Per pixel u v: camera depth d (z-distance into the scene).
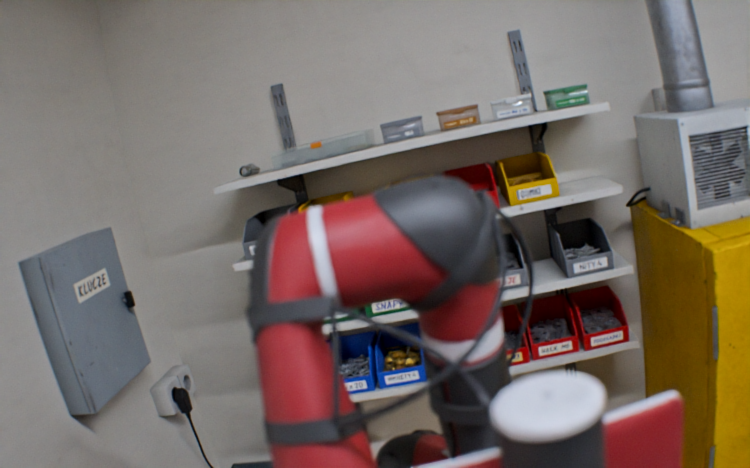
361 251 0.536
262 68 1.293
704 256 0.851
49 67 1.085
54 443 0.917
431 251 0.535
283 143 1.314
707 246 0.835
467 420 0.633
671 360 1.098
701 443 0.938
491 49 1.228
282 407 0.523
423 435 0.882
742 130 0.879
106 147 1.292
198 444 1.386
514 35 1.204
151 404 1.287
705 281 0.859
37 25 1.043
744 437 0.867
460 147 1.284
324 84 1.286
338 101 1.291
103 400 1.007
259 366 0.547
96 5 1.292
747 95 1.169
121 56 1.321
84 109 1.213
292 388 0.522
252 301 0.551
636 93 1.209
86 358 0.985
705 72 0.978
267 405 0.537
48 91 1.077
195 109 1.330
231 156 1.346
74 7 1.191
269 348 0.531
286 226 0.558
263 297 0.537
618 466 0.434
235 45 1.287
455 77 1.251
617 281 1.307
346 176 1.326
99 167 1.252
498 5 1.204
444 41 1.236
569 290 1.325
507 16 1.208
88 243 1.062
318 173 1.332
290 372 0.524
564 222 1.293
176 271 1.426
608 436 0.430
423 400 1.425
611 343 1.151
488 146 1.276
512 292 1.150
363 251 0.536
